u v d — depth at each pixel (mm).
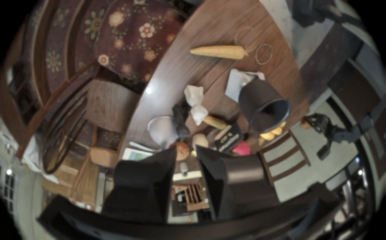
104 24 294
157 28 377
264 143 668
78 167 1805
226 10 170
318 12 110
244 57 263
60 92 237
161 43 433
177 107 346
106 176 2233
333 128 218
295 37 277
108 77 887
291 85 343
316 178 1236
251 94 231
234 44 235
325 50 739
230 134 450
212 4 159
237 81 283
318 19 134
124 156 535
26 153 405
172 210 2969
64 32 394
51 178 785
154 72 268
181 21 370
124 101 627
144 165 53
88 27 486
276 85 341
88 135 1397
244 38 222
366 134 451
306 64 967
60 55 526
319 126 259
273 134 438
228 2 154
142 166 53
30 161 460
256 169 53
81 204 1469
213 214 72
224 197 55
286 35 278
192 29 202
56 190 1184
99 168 2262
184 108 353
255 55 256
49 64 511
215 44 233
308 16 155
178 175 809
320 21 136
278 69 292
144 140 469
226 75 302
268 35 211
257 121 290
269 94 205
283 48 236
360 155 567
